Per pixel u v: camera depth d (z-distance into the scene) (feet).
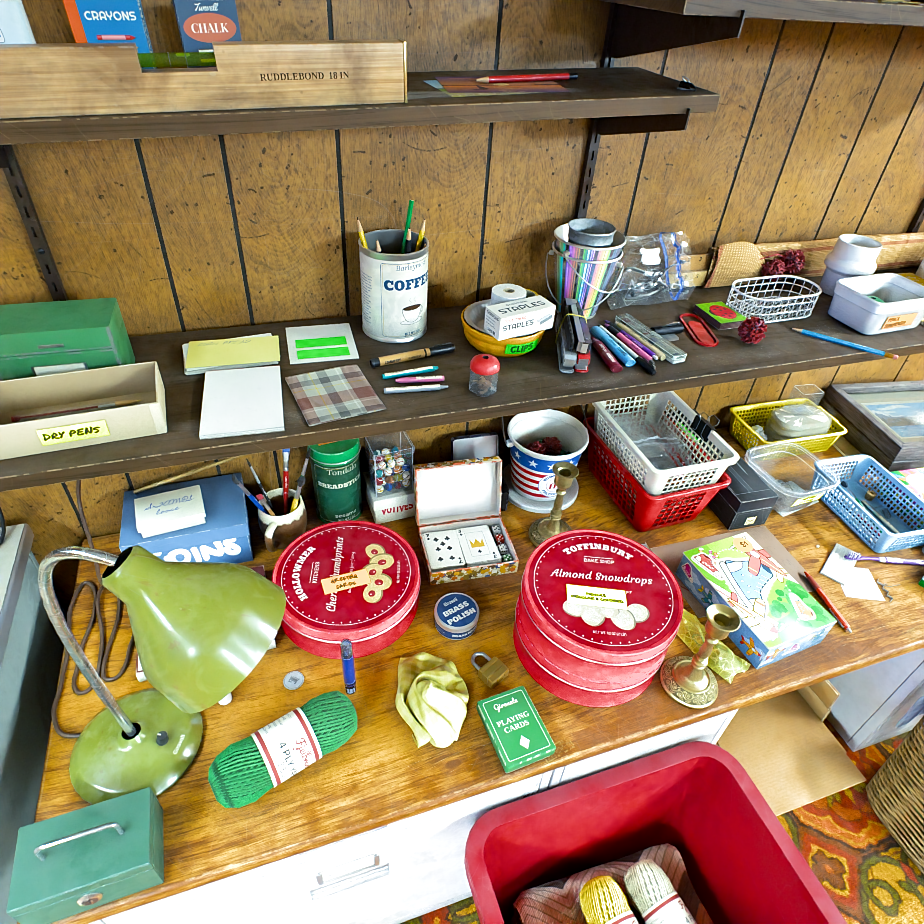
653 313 3.610
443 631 3.344
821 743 4.763
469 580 3.679
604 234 3.180
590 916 3.348
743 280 3.701
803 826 4.742
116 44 1.917
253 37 2.535
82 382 2.569
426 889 3.854
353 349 3.088
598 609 2.993
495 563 3.748
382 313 3.071
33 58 1.847
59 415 2.533
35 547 3.716
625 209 3.568
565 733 2.987
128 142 2.621
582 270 3.250
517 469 4.109
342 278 3.287
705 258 3.840
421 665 3.203
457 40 2.773
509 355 3.084
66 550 1.962
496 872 3.533
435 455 4.282
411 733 2.943
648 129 2.800
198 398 2.692
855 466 4.546
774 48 3.266
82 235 2.780
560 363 3.072
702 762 3.606
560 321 3.245
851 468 4.539
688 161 3.506
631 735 2.999
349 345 3.117
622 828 3.803
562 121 3.143
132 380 2.641
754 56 3.251
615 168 3.392
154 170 2.713
